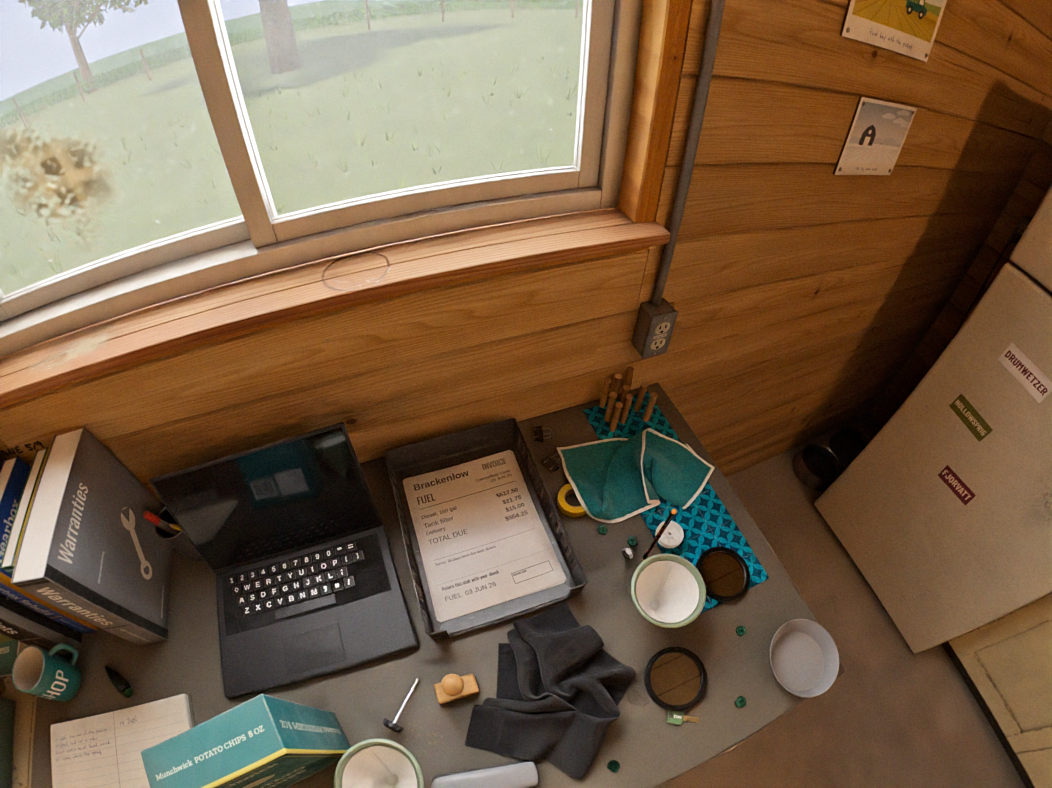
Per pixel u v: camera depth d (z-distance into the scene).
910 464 1.107
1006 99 0.711
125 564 0.581
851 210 0.829
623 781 0.508
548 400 0.943
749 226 0.772
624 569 0.734
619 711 0.550
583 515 0.806
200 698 0.561
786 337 1.099
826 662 0.586
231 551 0.687
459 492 0.834
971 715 0.956
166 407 0.632
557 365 0.874
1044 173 0.897
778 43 0.520
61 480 0.501
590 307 0.792
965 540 0.936
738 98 0.575
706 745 0.533
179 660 0.598
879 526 1.247
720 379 1.126
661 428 0.936
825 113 0.631
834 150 0.696
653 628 0.663
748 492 1.645
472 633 0.665
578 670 0.622
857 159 0.720
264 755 0.352
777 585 0.695
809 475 1.628
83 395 0.555
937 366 0.975
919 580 1.097
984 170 0.885
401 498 0.826
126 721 0.505
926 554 1.070
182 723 0.520
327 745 0.465
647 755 0.531
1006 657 0.859
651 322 0.799
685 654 0.625
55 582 0.419
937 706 1.008
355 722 0.564
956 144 0.777
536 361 0.846
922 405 1.042
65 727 0.473
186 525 0.636
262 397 0.691
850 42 0.538
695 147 0.596
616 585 0.716
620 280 0.769
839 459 1.709
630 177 0.664
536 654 0.626
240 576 0.695
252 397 0.683
